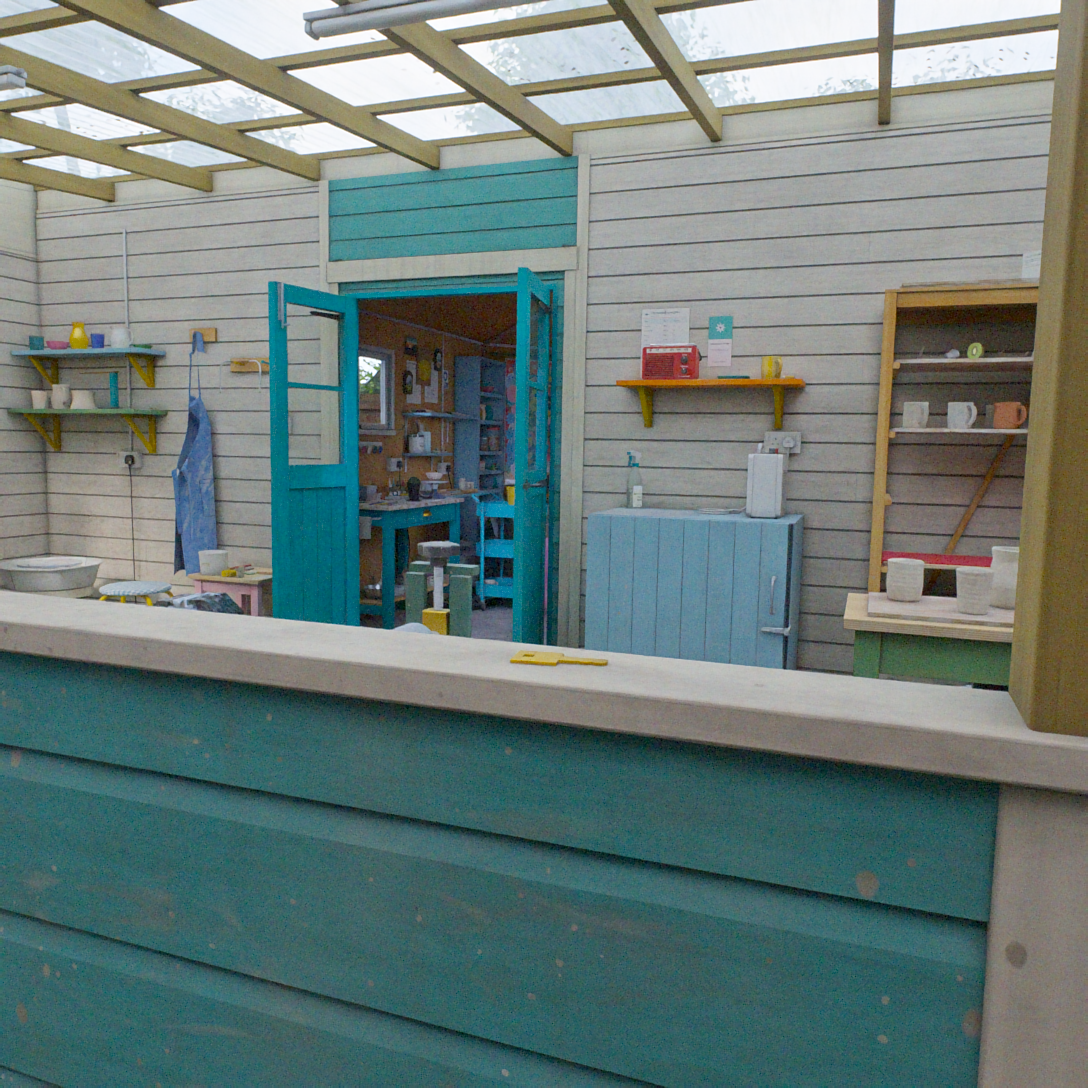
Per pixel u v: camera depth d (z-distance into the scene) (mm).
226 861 551
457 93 3498
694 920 448
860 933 422
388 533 5256
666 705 431
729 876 446
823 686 454
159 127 3451
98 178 4907
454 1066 506
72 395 5111
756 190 3710
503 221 4108
